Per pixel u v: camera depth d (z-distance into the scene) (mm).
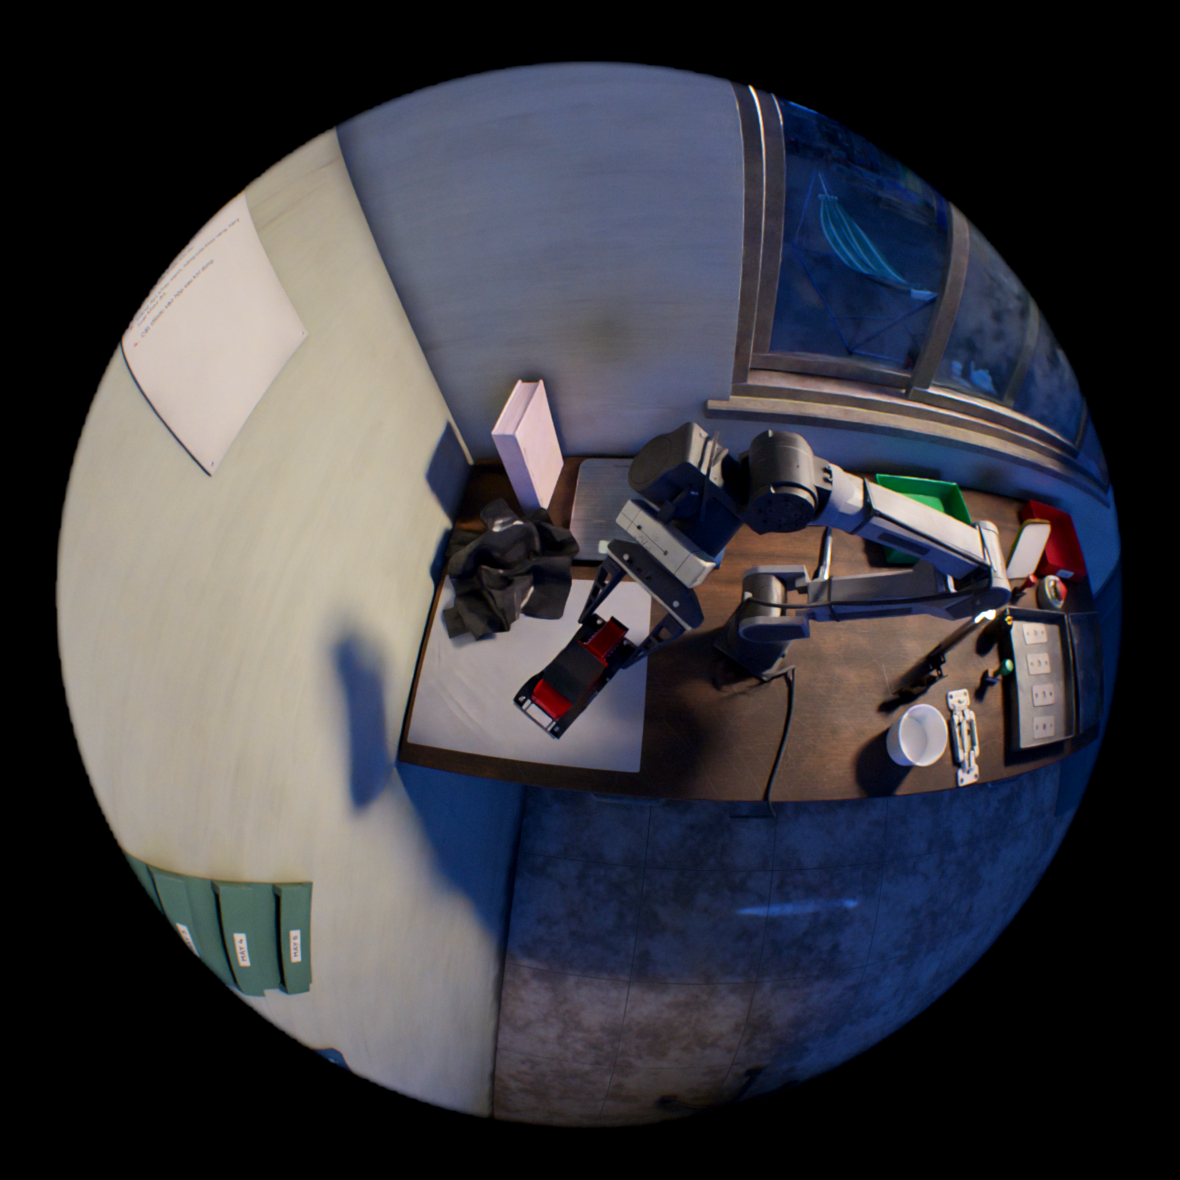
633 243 493
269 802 401
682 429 373
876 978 939
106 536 205
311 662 494
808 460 354
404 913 657
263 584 413
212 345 282
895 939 1002
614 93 274
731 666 678
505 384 745
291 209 302
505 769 652
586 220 467
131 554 239
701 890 1224
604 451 877
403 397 651
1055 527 681
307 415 451
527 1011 1081
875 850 1178
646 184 409
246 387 344
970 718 563
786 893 1175
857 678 640
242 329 314
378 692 640
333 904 477
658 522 390
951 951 873
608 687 688
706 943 1141
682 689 673
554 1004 1090
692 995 1058
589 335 641
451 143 349
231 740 358
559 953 1178
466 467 909
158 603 275
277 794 416
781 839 1258
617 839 1331
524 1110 792
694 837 1304
